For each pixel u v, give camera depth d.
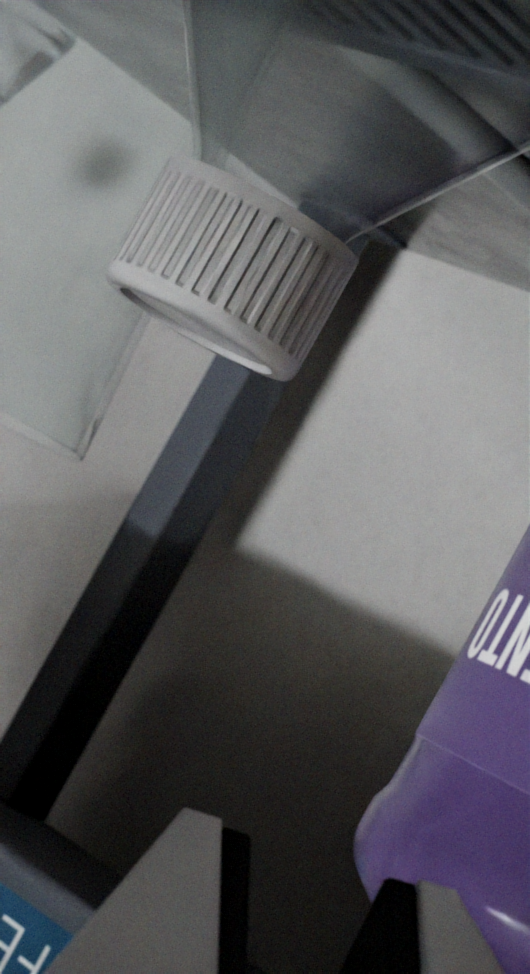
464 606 1.038
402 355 1.114
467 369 1.088
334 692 1.062
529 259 0.998
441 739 0.402
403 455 1.091
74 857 1.025
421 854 0.390
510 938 0.378
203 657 1.116
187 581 1.141
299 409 1.140
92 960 0.130
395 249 1.143
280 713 1.076
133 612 1.091
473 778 0.391
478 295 1.101
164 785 1.100
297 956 1.019
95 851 1.110
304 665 1.078
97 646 1.084
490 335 1.087
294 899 1.032
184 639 1.128
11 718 1.176
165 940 0.134
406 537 1.072
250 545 1.125
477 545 1.046
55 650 1.097
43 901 0.612
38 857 0.957
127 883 0.138
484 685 0.399
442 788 0.395
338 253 0.341
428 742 0.406
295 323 0.340
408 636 1.050
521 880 0.379
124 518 1.103
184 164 0.341
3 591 1.214
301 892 1.031
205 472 1.093
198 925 0.137
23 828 1.027
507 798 0.386
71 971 0.129
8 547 1.224
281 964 1.022
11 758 1.087
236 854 0.145
